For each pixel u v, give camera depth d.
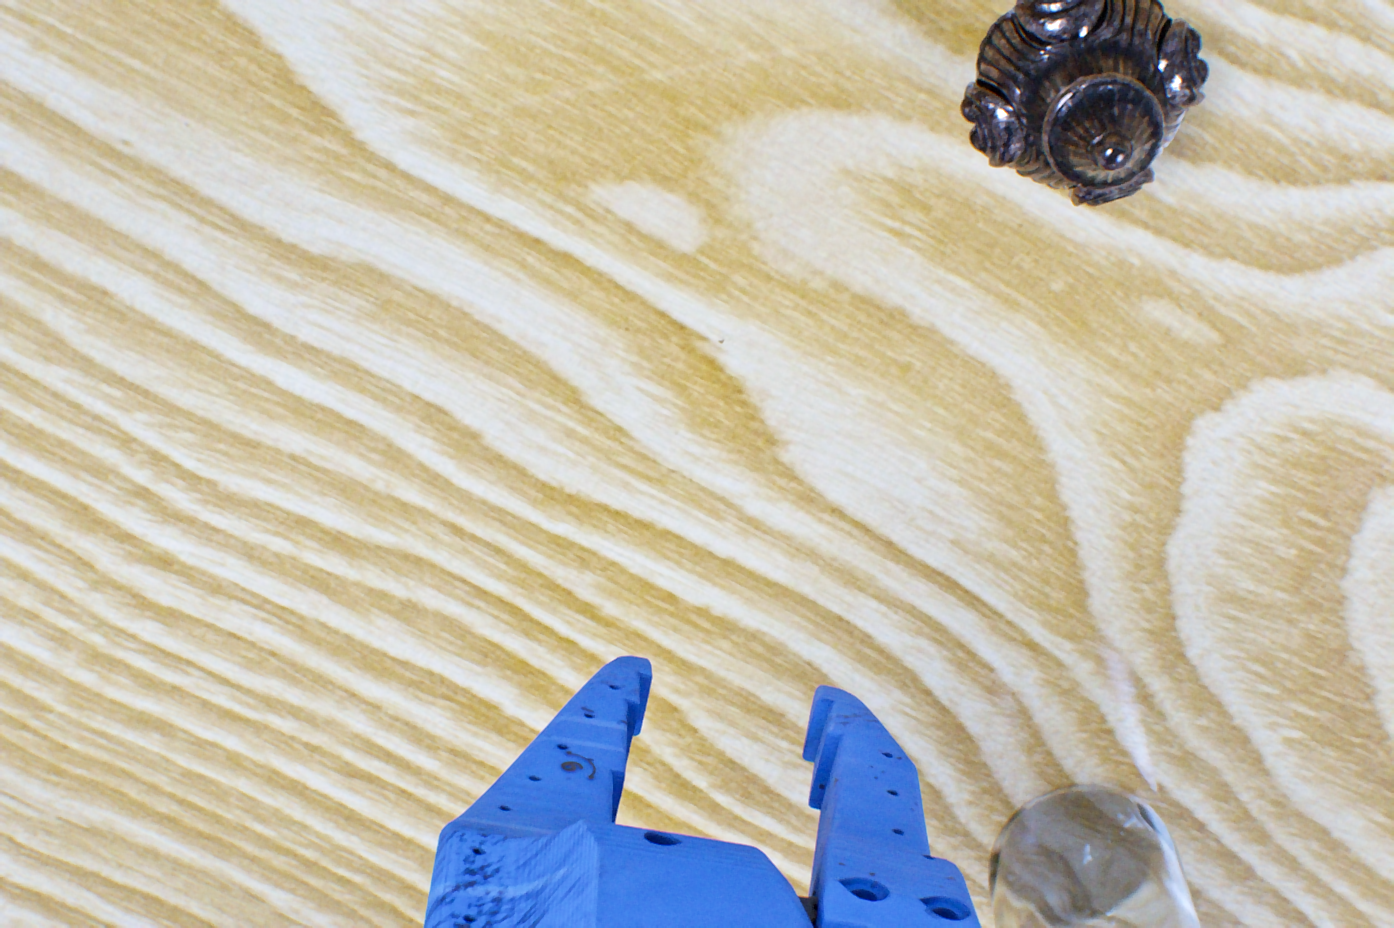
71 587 0.432
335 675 0.440
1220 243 0.395
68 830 0.460
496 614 0.433
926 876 0.270
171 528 0.425
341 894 0.467
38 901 0.469
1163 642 0.434
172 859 0.463
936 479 0.418
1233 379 0.407
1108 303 0.400
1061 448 0.414
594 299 0.402
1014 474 0.417
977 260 0.397
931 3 0.375
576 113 0.385
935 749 0.447
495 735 0.447
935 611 0.431
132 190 0.393
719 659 0.437
